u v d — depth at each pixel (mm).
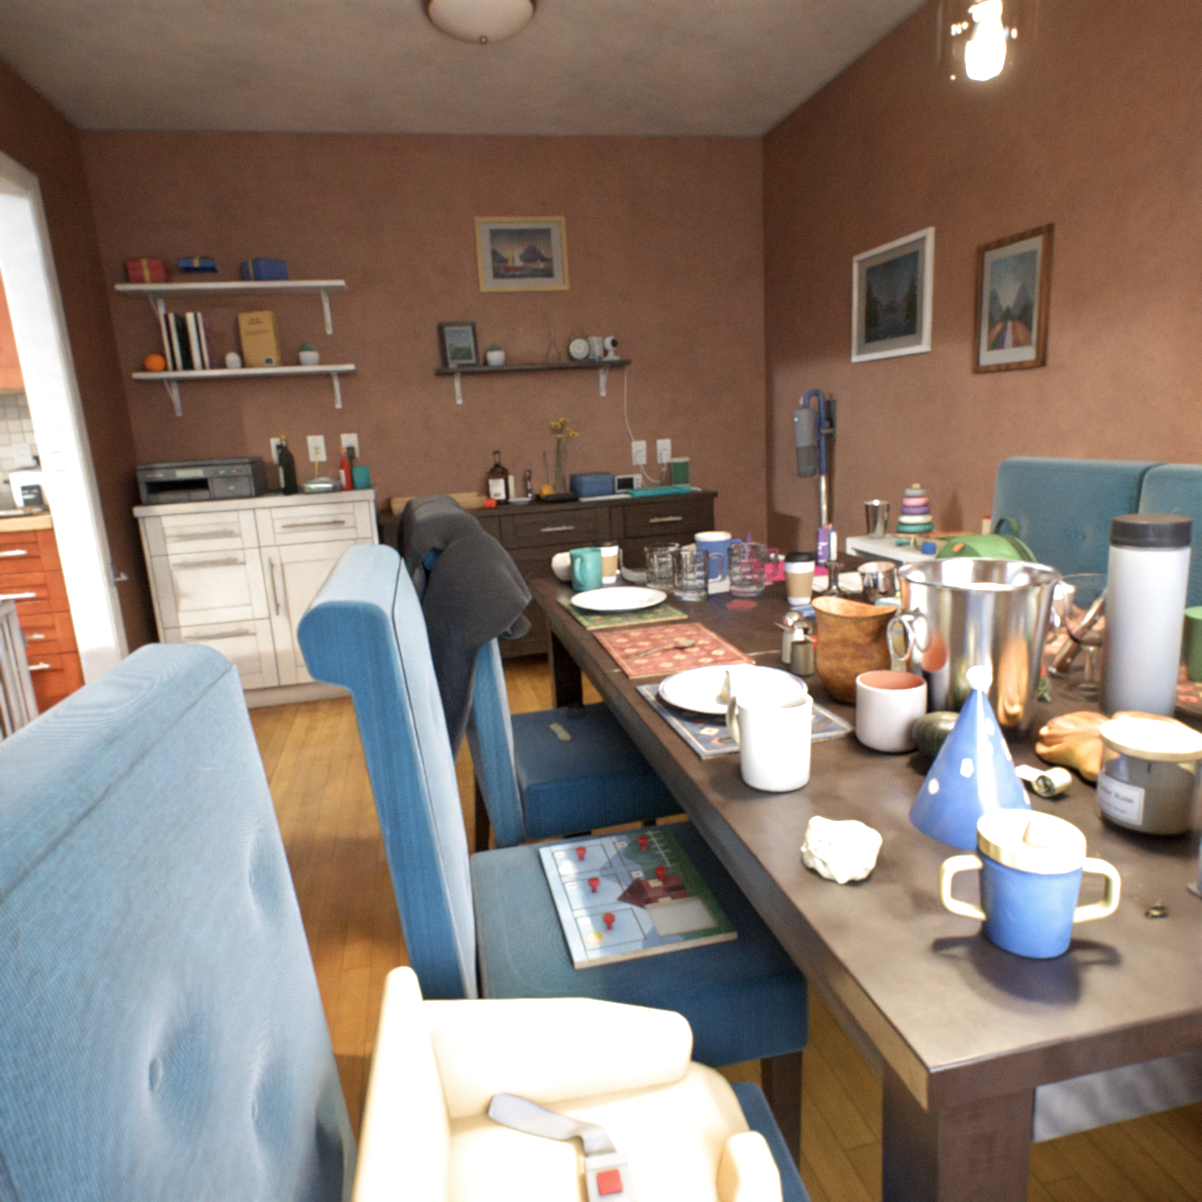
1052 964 619
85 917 405
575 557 2023
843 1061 1517
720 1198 656
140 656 670
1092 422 2260
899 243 2988
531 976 1064
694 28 2830
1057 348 2353
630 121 3676
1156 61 1980
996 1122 598
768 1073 1097
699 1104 744
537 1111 741
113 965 414
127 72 2920
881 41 3013
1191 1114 1372
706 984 1043
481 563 1449
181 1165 445
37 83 2973
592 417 4099
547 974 1064
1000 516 2154
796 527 4067
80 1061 379
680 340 4117
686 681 1249
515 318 3929
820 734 1059
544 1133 722
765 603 1807
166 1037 468
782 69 3218
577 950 1087
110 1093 394
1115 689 1039
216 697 654
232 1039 530
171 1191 430
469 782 2787
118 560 3341
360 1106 1482
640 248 3988
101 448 3288
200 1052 491
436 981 956
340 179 3658
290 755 3119
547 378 4016
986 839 631
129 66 2875
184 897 500
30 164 2921
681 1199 657
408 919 933
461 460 4006
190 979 489
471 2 2458
